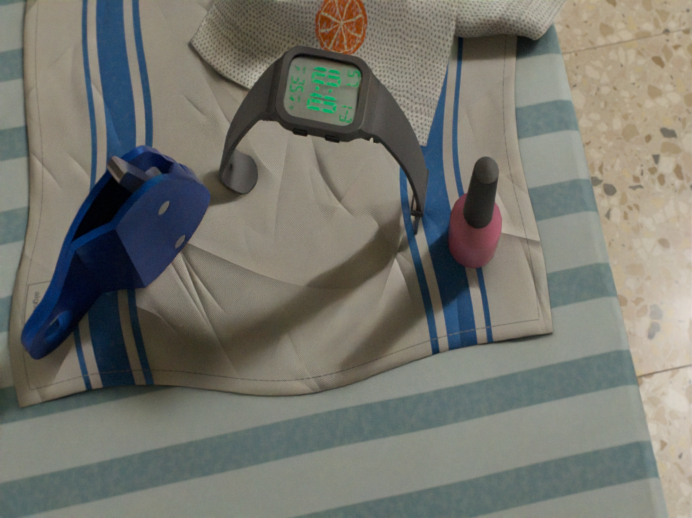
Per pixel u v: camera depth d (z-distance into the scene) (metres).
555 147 0.734
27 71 0.751
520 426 0.679
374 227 0.717
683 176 1.710
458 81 0.748
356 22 0.748
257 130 0.737
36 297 0.703
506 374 0.689
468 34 0.748
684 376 1.616
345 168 0.728
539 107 0.743
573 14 1.795
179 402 0.684
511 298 0.702
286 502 0.666
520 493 0.667
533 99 0.744
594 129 1.734
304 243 0.714
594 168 1.714
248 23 0.743
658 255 1.672
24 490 0.668
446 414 0.681
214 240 0.715
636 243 1.678
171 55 0.755
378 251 0.712
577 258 0.711
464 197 0.691
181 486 0.669
